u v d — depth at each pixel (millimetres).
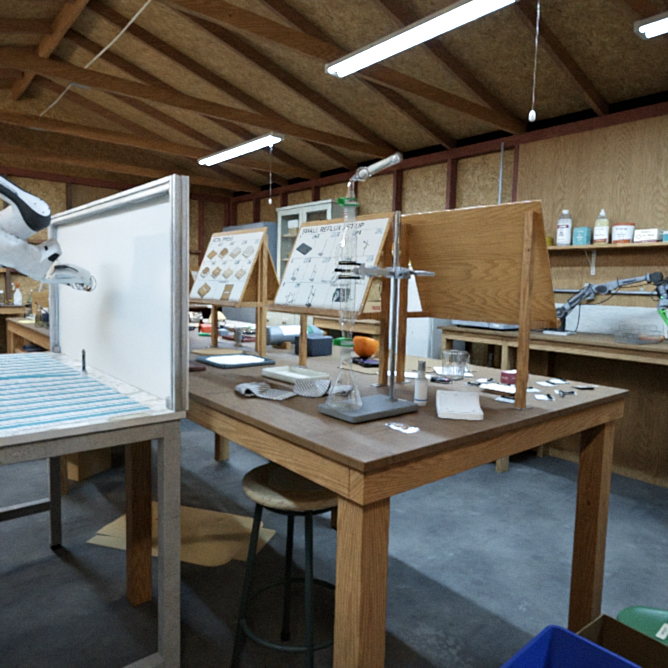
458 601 1967
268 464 1604
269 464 1604
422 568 2191
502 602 1968
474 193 4233
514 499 2933
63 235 2113
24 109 5565
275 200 6418
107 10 3697
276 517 2631
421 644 1726
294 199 6117
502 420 1177
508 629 1813
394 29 3224
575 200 3523
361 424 1113
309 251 1737
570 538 2489
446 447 1018
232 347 2350
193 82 4476
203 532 2448
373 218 1555
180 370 1277
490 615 1888
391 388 1257
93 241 1812
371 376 1699
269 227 5702
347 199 1119
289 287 1748
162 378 1394
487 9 2046
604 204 3381
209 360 1844
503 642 1746
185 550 2281
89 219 1837
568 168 3552
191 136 5430
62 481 2827
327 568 2172
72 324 2058
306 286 1680
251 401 1300
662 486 3182
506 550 2360
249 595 1589
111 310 1692
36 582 2019
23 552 2235
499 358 4112
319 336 2194
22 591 1959
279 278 5726
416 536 2469
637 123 3216
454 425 1124
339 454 925
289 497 1362
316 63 3772
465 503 2861
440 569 2187
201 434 4015
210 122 5179
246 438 1191
